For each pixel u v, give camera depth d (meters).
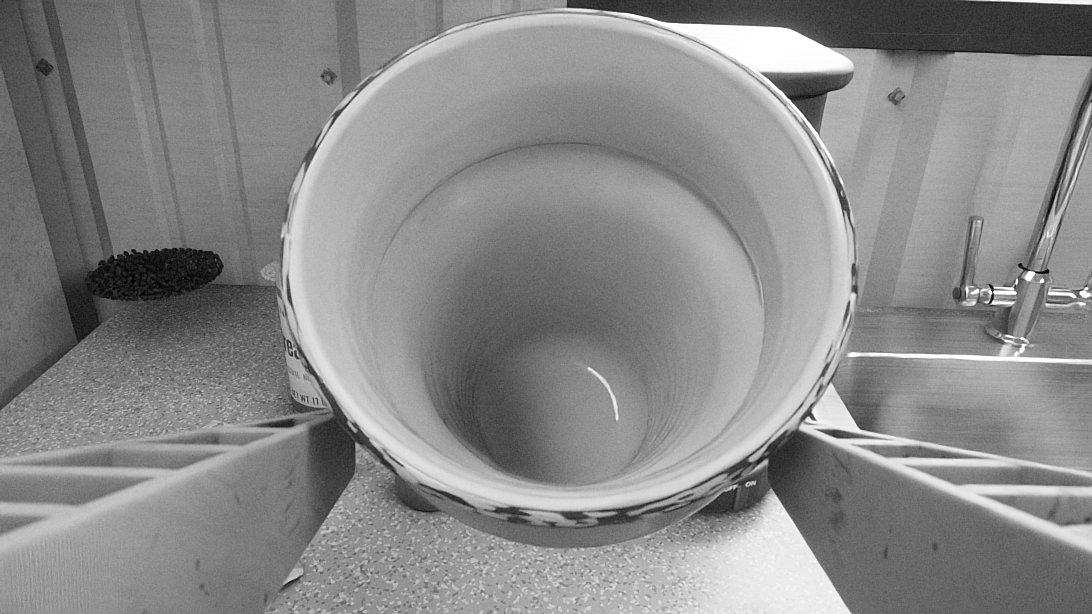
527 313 0.189
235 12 0.771
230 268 0.895
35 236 0.802
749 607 0.493
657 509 0.090
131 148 0.834
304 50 0.801
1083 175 0.832
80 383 0.703
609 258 0.167
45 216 0.876
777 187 0.117
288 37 0.786
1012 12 0.758
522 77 0.127
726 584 0.510
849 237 0.103
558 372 0.204
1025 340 0.815
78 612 0.051
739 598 0.499
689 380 0.154
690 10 0.762
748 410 0.104
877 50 0.779
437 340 0.155
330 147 0.110
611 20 0.119
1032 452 0.837
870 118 0.819
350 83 0.812
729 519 0.566
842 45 0.774
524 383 0.203
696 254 0.148
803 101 0.445
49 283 0.827
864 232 0.888
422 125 0.124
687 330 0.157
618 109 0.132
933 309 0.900
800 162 0.111
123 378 0.713
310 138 0.839
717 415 0.133
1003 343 0.821
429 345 0.150
